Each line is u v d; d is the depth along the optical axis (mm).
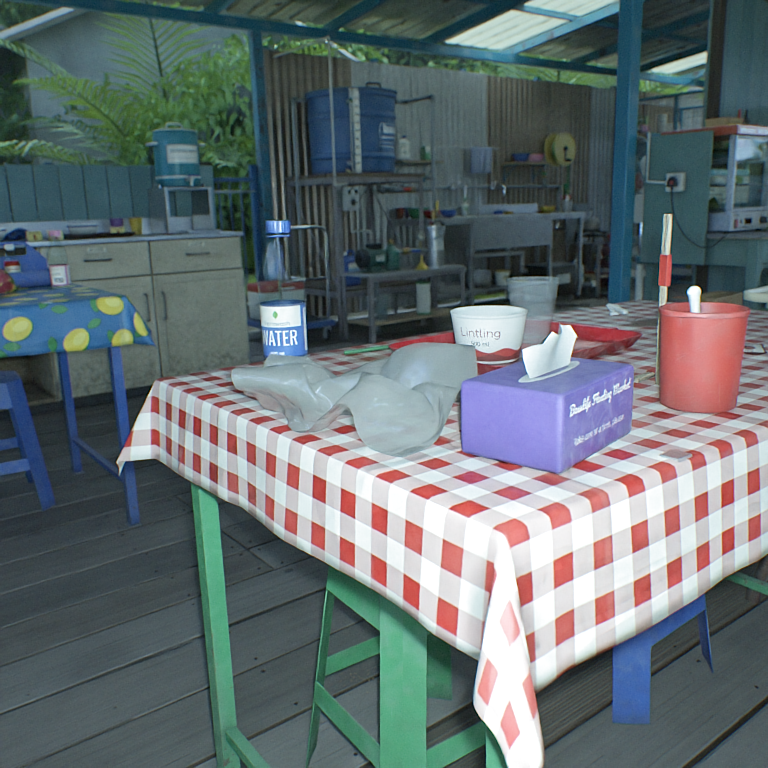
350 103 5473
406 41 6552
